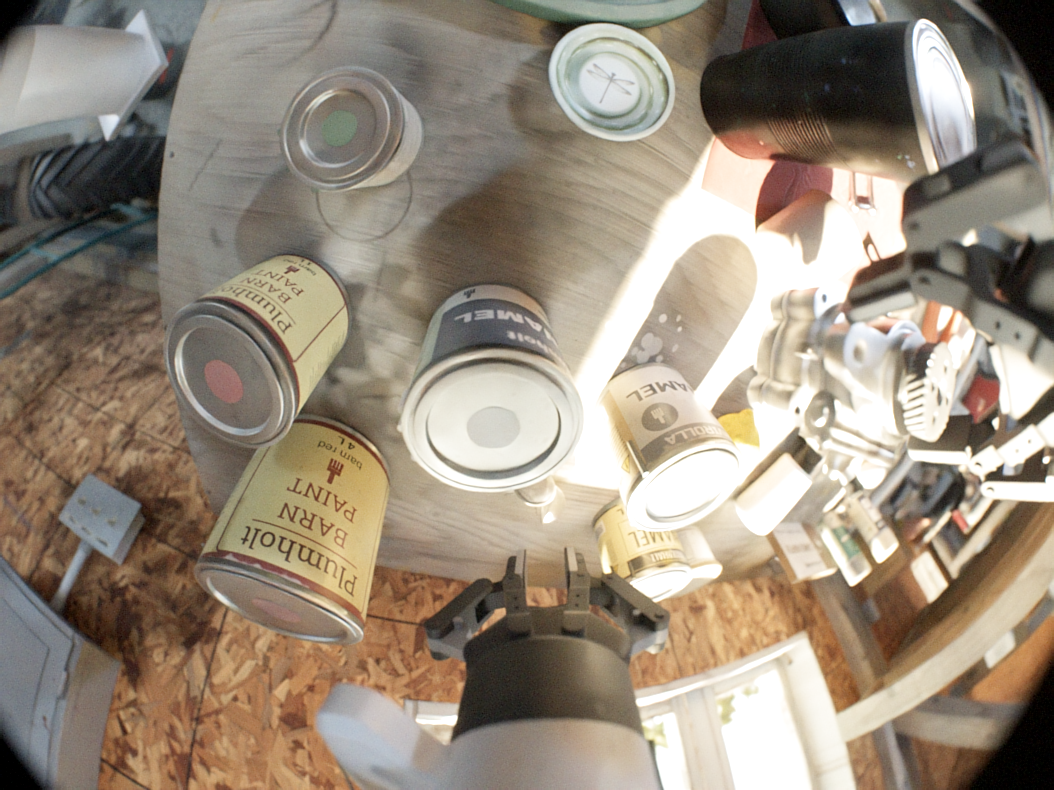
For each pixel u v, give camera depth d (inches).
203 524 16.99
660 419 10.66
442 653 6.11
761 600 27.60
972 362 14.28
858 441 4.30
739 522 21.41
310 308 8.60
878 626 25.40
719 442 9.26
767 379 6.53
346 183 6.52
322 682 13.16
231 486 16.13
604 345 12.72
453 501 17.06
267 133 7.55
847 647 21.35
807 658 21.73
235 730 8.35
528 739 2.68
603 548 16.80
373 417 13.89
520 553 9.43
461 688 15.81
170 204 7.96
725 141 8.18
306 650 14.30
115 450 16.22
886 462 4.31
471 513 17.68
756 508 16.82
